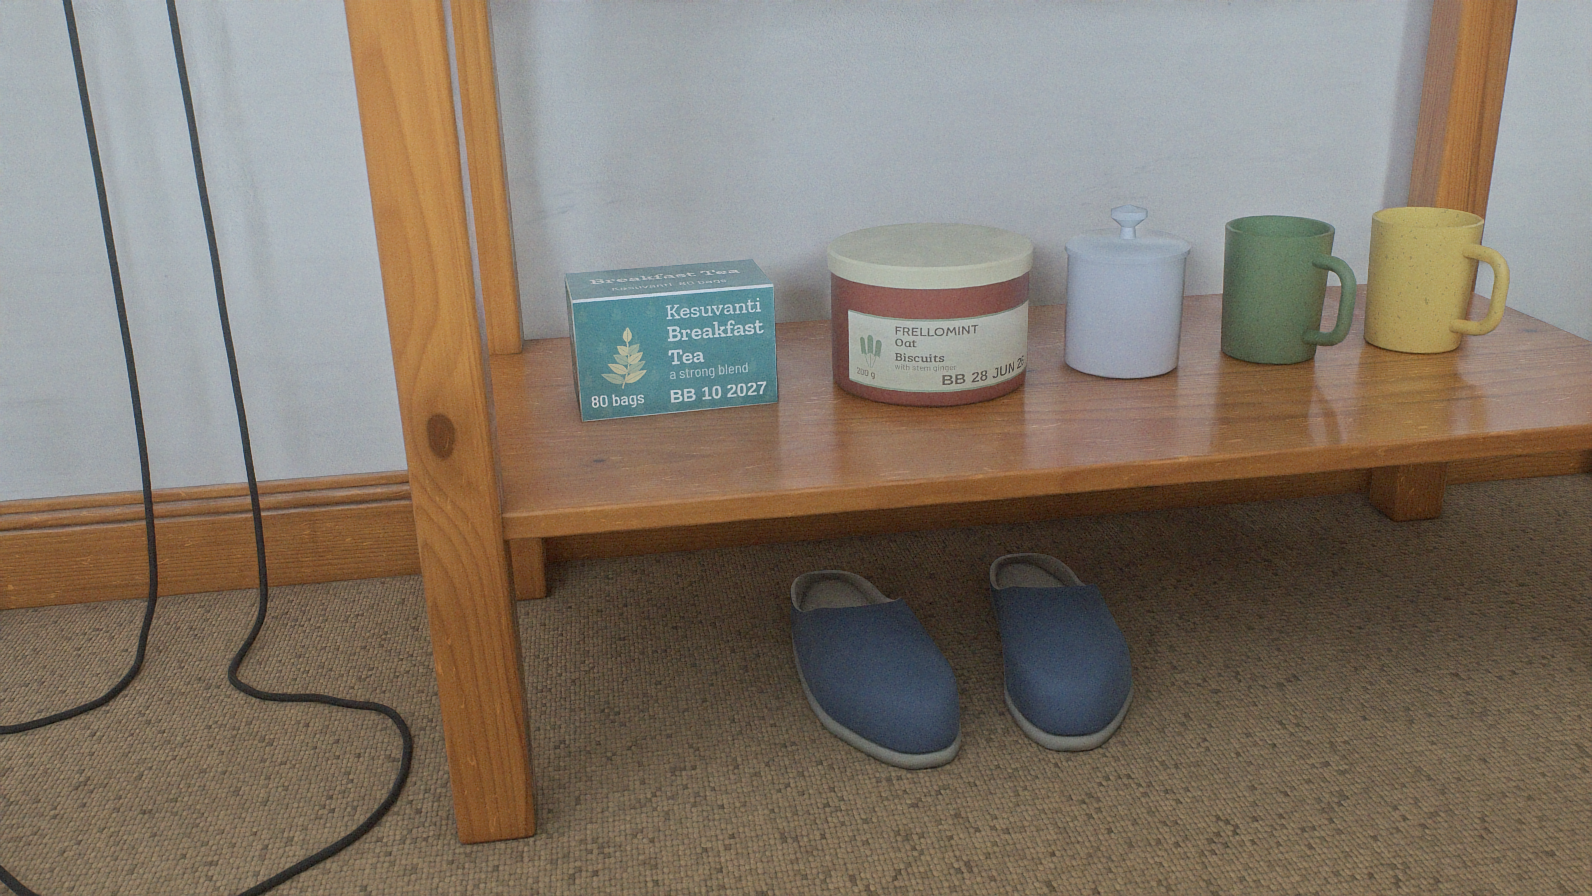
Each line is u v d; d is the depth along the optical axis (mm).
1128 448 871
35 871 855
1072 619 985
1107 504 1304
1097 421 918
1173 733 963
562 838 872
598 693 1033
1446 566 1190
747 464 864
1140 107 1194
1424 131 1179
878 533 1280
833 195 1182
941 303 924
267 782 937
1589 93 1249
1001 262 927
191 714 1021
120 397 1154
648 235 1171
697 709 1009
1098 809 885
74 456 1166
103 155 1087
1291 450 864
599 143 1138
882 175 1182
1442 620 1102
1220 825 866
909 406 956
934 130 1175
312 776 943
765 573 1213
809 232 1190
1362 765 921
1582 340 1054
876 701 931
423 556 795
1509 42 1128
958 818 880
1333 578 1175
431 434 770
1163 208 1229
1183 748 945
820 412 949
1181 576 1186
